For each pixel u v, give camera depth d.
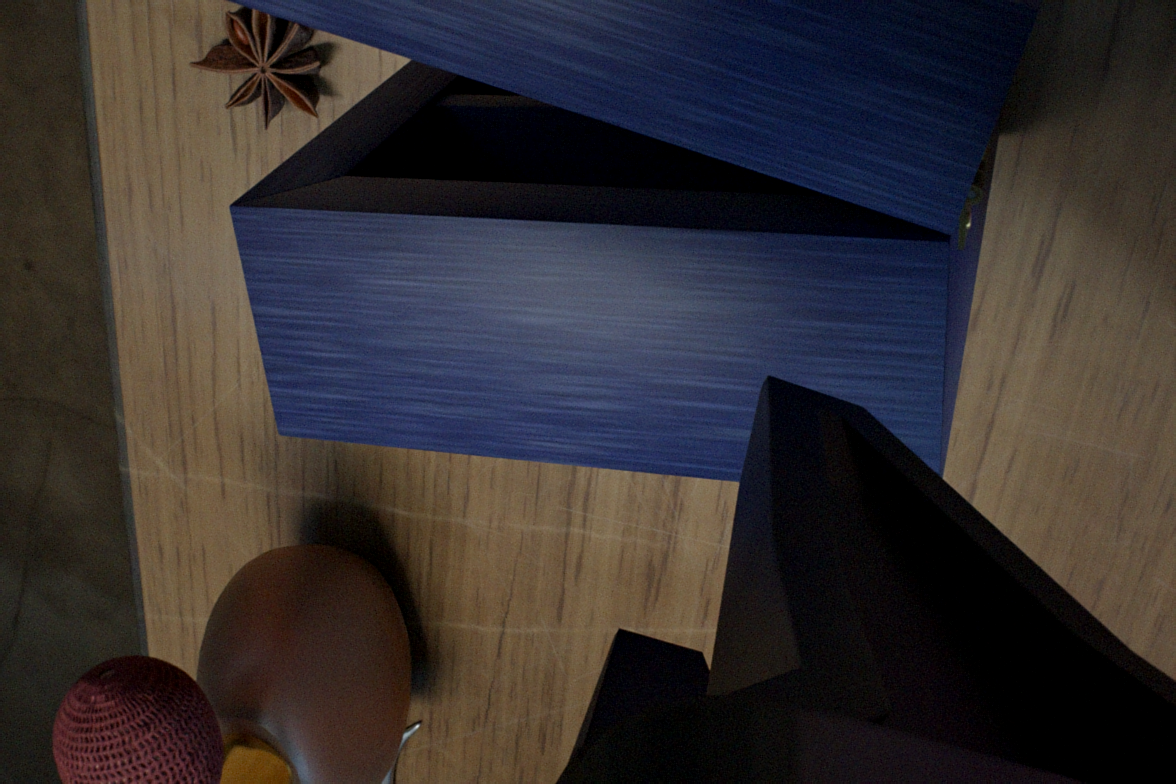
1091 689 0.104
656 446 0.179
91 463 1.465
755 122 0.155
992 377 0.296
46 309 1.377
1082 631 0.107
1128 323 0.282
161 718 0.282
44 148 1.281
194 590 0.400
